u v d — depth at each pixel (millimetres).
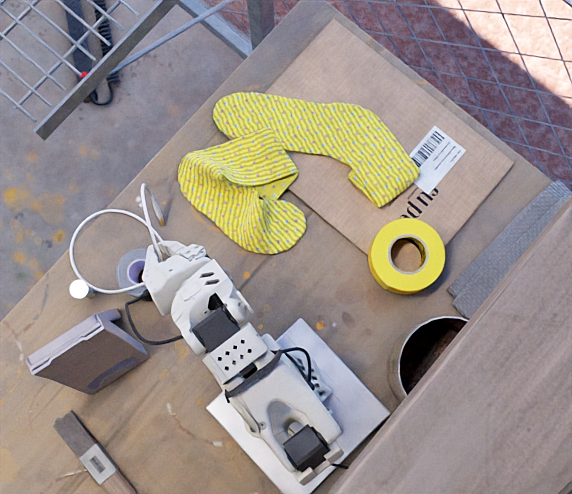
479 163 869
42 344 836
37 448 816
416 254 849
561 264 367
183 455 814
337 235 859
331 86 886
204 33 1870
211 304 640
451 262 853
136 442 817
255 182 856
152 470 811
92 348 718
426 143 874
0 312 1742
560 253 368
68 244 1772
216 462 813
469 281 843
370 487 348
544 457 351
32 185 1798
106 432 819
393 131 876
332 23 901
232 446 816
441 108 881
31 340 837
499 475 349
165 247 727
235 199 862
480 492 348
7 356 834
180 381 829
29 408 824
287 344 825
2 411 823
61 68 1853
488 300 377
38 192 1795
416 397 356
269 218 853
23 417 822
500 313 363
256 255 855
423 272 813
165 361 833
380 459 350
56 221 1782
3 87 1844
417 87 886
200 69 1852
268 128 859
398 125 878
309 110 876
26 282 1755
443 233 854
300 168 868
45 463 813
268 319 841
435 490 348
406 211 859
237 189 856
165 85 1845
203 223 862
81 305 844
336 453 633
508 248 848
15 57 1858
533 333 361
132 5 1884
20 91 1842
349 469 365
